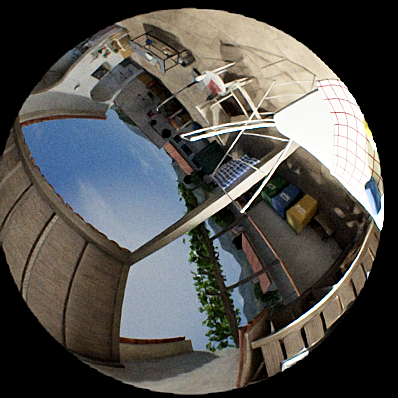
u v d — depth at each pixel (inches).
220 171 37.67
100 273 38.65
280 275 124.79
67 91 37.23
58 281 18.14
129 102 161.64
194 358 25.07
